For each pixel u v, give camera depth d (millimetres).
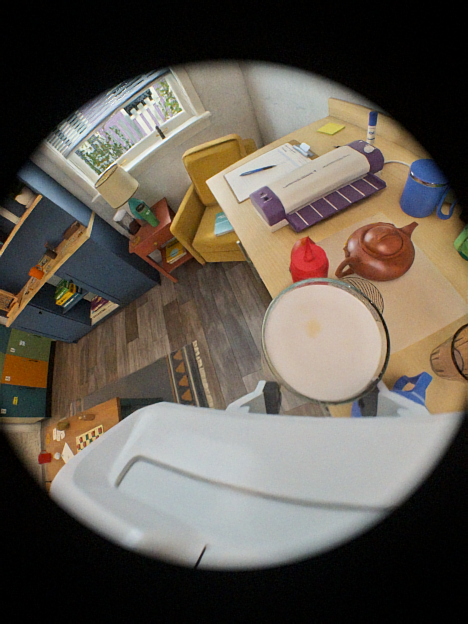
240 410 101
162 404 107
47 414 2021
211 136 1246
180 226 1250
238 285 1567
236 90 1012
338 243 403
